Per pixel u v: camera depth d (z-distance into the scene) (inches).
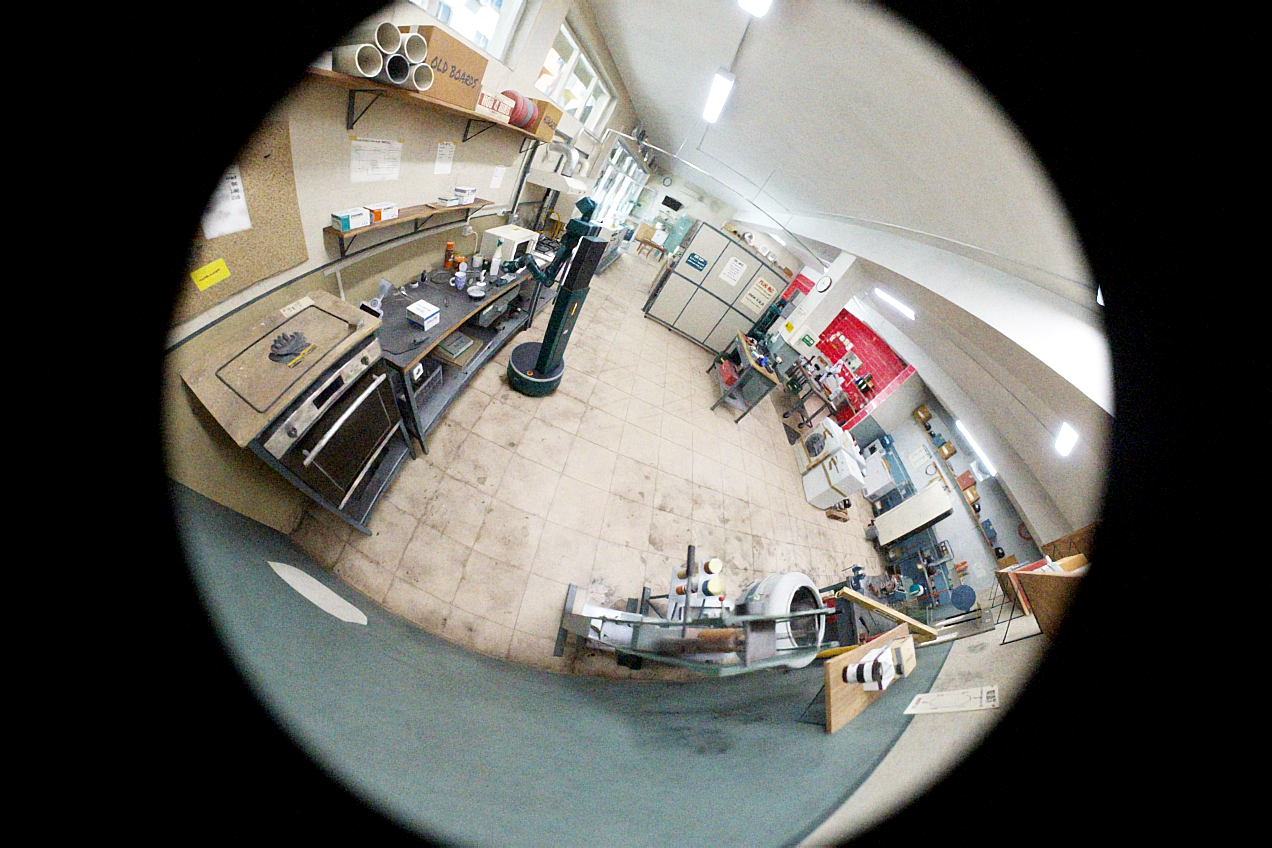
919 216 38.31
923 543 119.27
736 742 13.39
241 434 8.20
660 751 12.59
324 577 21.44
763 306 151.84
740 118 59.65
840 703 13.18
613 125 91.85
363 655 11.26
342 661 8.22
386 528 41.35
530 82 32.70
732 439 130.44
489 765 6.39
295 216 11.81
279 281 14.26
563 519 68.77
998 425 64.87
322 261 20.76
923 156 20.20
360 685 7.23
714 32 20.92
